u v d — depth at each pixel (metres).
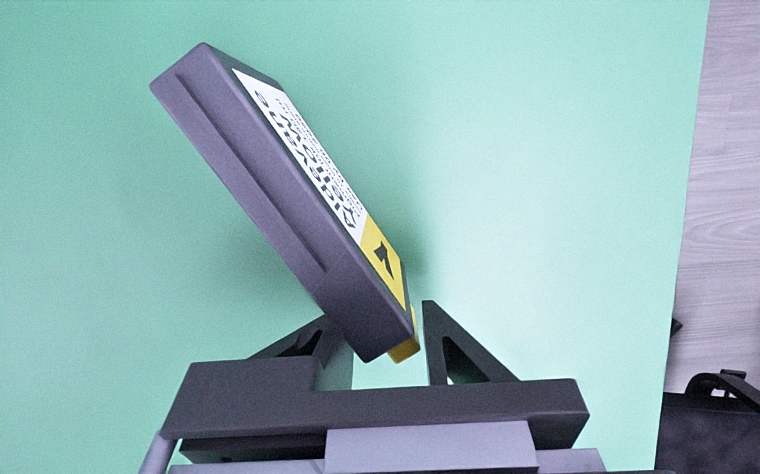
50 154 0.169
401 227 0.178
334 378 0.101
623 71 0.159
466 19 0.154
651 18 0.154
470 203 0.175
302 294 0.188
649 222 0.177
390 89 0.161
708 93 0.919
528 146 0.168
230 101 0.099
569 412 0.070
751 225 1.010
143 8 0.153
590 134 0.166
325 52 0.157
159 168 0.171
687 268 1.044
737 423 0.659
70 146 0.168
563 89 0.161
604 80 0.160
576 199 0.174
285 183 0.105
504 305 0.189
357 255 0.111
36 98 0.163
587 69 0.159
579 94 0.162
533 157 0.169
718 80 0.911
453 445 0.070
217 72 0.097
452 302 0.189
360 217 0.147
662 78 0.160
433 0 0.152
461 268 0.184
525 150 0.168
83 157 0.170
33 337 0.195
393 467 0.068
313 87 0.161
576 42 0.156
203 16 0.154
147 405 0.206
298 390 0.079
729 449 0.668
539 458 0.071
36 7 0.153
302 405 0.076
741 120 0.936
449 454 0.069
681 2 0.152
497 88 0.161
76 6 0.153
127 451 0.215
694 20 0.154
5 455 0.216
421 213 0.176
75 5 0.153
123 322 0.192
